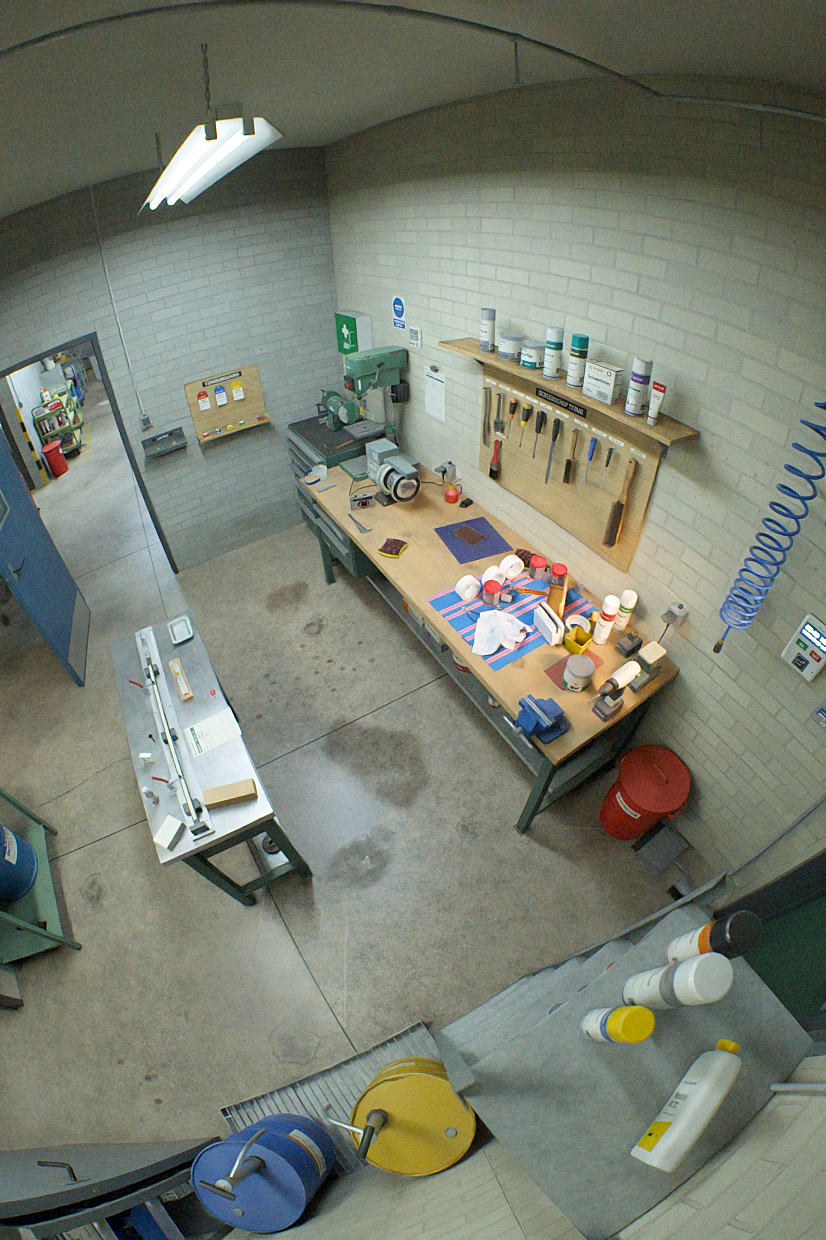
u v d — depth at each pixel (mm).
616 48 609
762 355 1068
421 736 2782
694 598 1714
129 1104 1306
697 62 538
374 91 1216
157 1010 1687
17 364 2237
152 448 3130
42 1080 1275
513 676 1932
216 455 3496
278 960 1920
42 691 3063
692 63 556
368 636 3341
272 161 2233
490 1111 470
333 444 3288
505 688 1893
